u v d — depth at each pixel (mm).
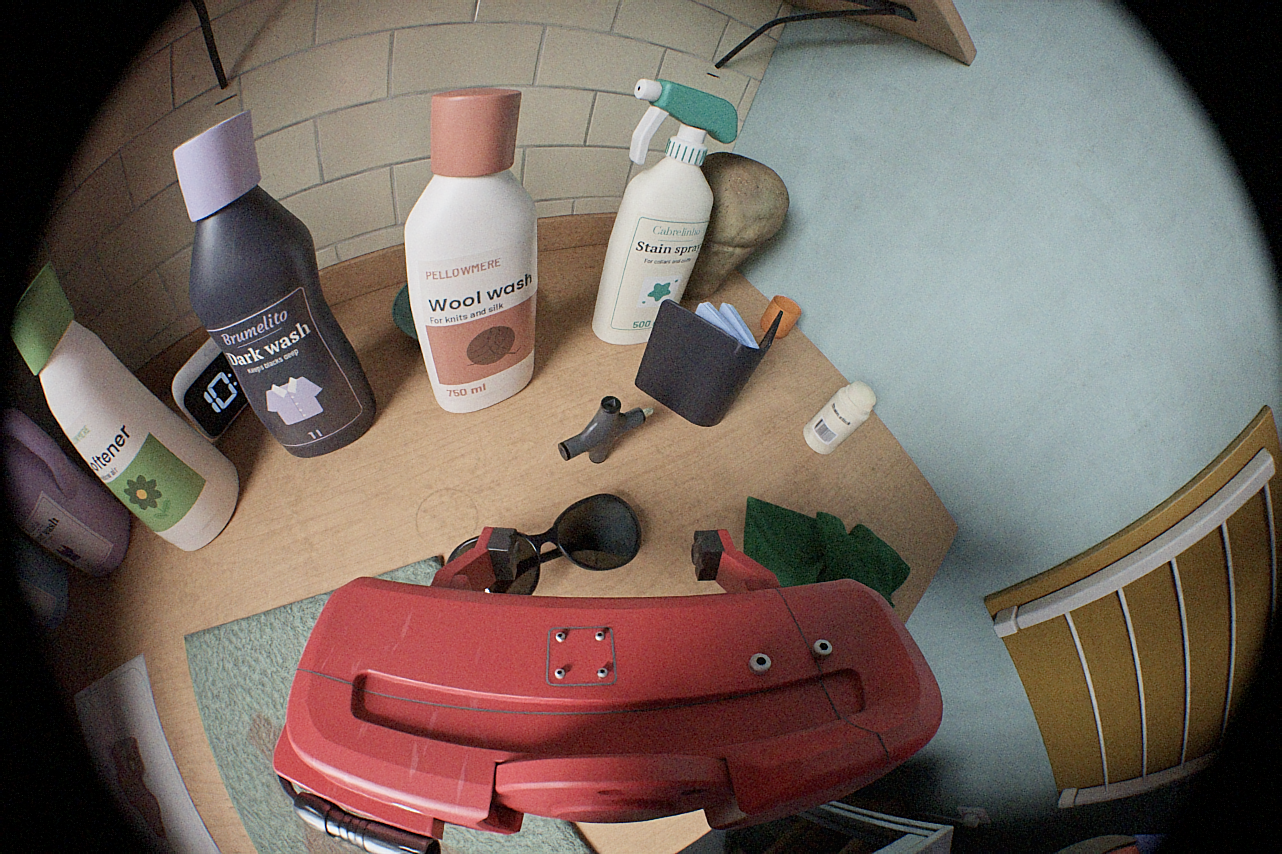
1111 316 150
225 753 71
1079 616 213
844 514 337
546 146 326
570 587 241
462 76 205
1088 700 172
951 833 184
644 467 309
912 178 279
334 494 221
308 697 56
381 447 253
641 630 101
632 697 81
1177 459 100
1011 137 158
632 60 268
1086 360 191
